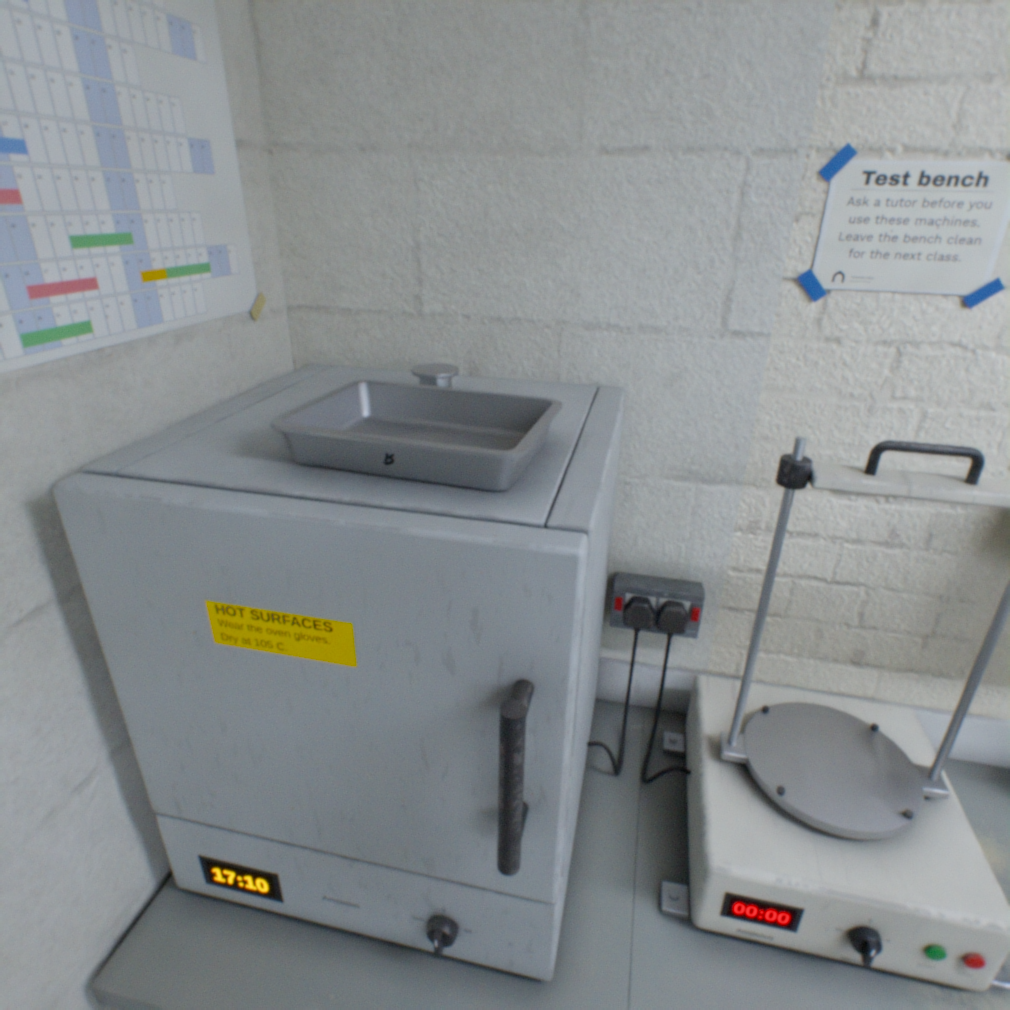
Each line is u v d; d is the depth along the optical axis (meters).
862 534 0.982
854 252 0.828
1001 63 0.723
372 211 0.941
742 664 1.125
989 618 0.994
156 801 0.767
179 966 0.777
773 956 0.801
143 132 0.715
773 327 0.888
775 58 0.765
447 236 0.933
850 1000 0.758
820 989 0.768
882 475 0.704
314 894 0.781
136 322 0.735
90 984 0.784
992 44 0.718
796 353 0.896
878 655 1.061
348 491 0.587
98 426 0.704
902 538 0.971
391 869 0.728
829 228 0.823
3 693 0.630
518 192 0.887
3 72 0.562
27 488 0.630
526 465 0.633
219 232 0.855
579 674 0.599
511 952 0.743
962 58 0.729
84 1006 0.779
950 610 1.002
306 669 0.619
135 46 0.693
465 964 0.785
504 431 0.729
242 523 0.561
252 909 0.840
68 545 0.683
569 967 0.785
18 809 0.660
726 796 0.853
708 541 1.042
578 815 0.979
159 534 0.588
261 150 0.926
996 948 0.718
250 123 0.896
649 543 1.067
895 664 1.061
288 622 0.598
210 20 0.797
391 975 0.773
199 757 0.713
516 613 0.537
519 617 0.538
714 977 0.778
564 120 0.839
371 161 0.912
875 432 0.917
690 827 0.915
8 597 0.623
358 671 0.605
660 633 1.079
